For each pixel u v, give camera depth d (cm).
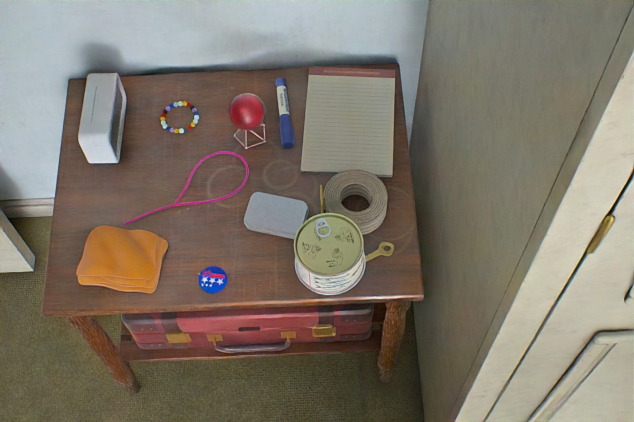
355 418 173.2
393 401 174.6
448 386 137.1
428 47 142.4
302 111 146.0
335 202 133.5
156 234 135.6
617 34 54.8
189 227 136.1
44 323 184.2
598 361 107.6
